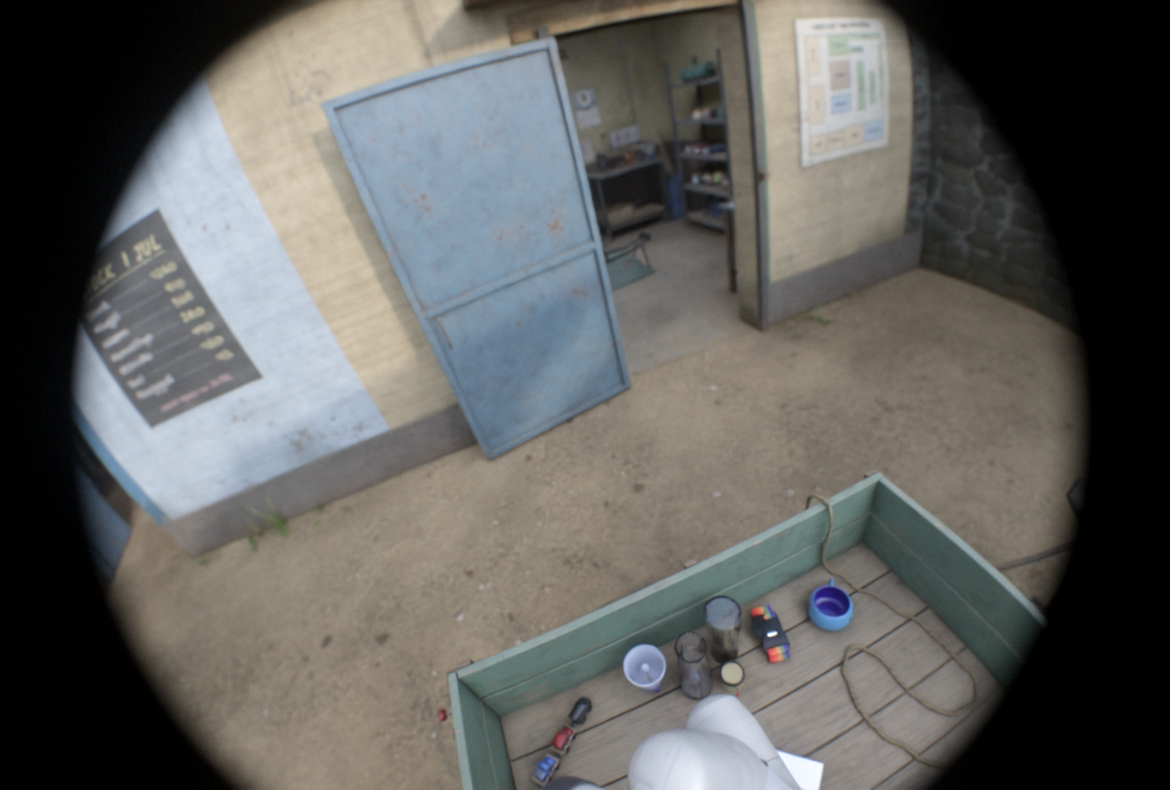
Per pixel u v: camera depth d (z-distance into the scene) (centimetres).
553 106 204.3
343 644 198.4
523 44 183.6
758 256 292.3
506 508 245.0
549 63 194.1
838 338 295.3
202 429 235.1
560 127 210.5
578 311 262.0
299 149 186.5
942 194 299.5
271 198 192.7
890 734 81.1
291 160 187.7
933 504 181.8
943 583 91.9
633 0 194.2
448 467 286.5
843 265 319.5
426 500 266.5
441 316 226.7
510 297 239.0
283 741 163.4
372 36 172.5
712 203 519.4
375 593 218.7
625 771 89.9
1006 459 186.5
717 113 420.0
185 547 265.9
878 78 250.5
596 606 186.4
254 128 175.3
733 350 314.3
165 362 210.5
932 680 86.4
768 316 321.5
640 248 538.2
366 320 237.1
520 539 225.4
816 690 92.9
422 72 172.0
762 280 299.4
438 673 177.6
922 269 342.1
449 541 236.1
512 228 223.0
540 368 267.6
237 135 174.0
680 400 283.6
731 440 244.7
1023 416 202.2
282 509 276.3
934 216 314.9
